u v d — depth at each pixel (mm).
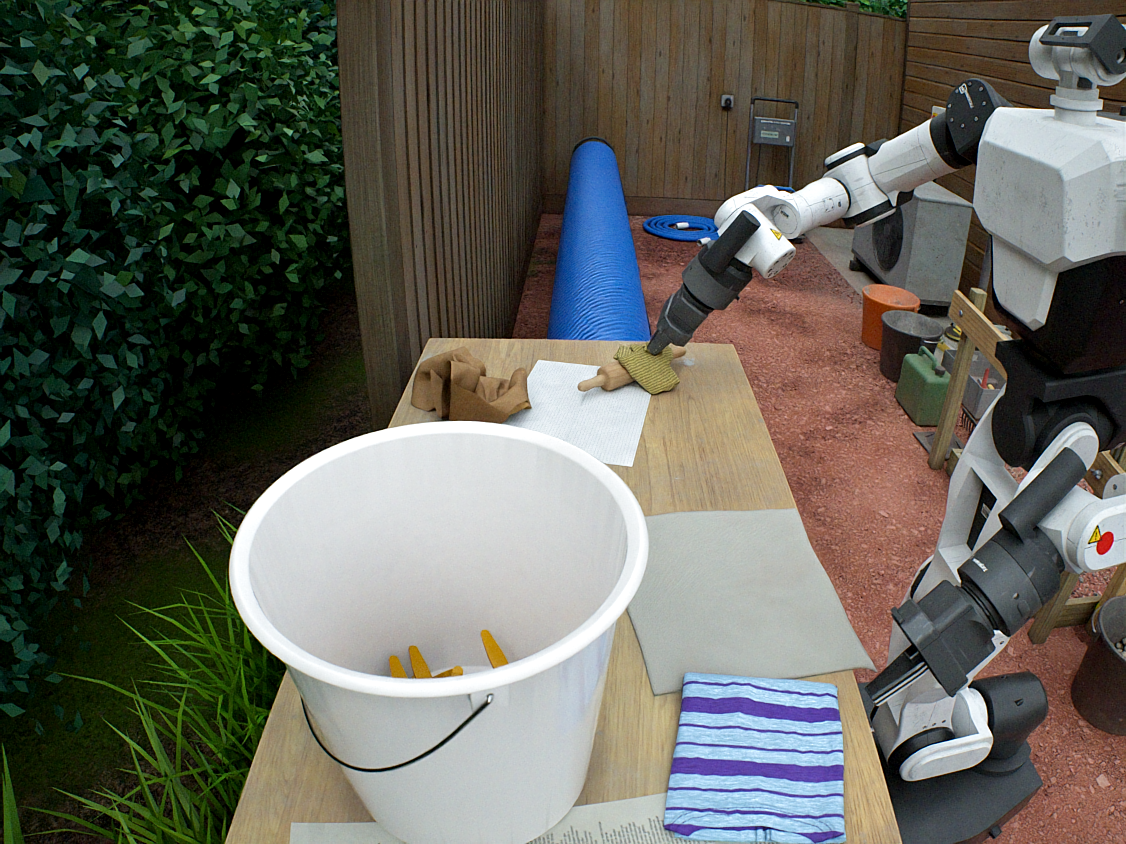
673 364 1291
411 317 1441
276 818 529
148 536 2146
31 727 1437
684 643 728
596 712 508
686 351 1339
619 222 2995
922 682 1062
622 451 1044
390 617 638
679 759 593
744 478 987
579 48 4896
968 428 2804
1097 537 525
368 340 1311
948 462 2500
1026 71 3165
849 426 2810
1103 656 1416
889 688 602
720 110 5092
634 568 440
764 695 649
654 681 684
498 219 2852
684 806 551
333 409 2891
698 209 5496
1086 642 1717
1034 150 672
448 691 358
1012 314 813
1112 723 1421
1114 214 597
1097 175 594
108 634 1752
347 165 1147
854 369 3266
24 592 1851
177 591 1938
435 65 1522
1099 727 1453
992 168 760
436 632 671
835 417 2871
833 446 2676
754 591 793
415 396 1150
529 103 4037
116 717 1511
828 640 723
